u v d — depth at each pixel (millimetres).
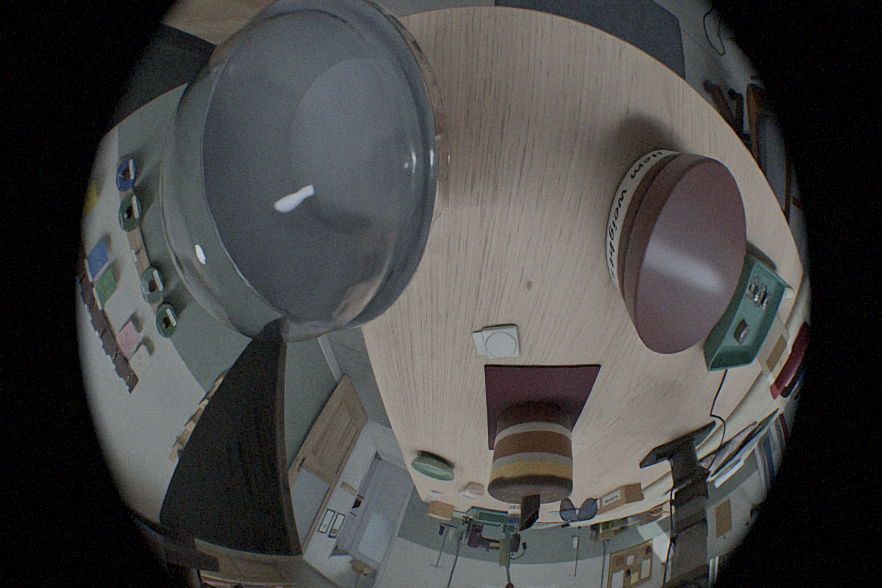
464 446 284
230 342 879
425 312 171
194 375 586
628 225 75
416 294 165
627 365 139
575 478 282
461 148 106
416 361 207
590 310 129
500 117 92
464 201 121
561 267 122
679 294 60
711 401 113
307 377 1650
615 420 177
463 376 198
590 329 135
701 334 60
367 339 213
